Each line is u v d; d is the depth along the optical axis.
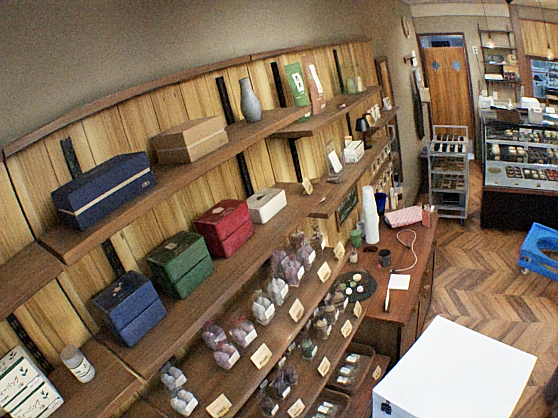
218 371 0.851
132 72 0.766
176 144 0.725
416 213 1.908
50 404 0.447
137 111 0.773
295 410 0.940
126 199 0.589
